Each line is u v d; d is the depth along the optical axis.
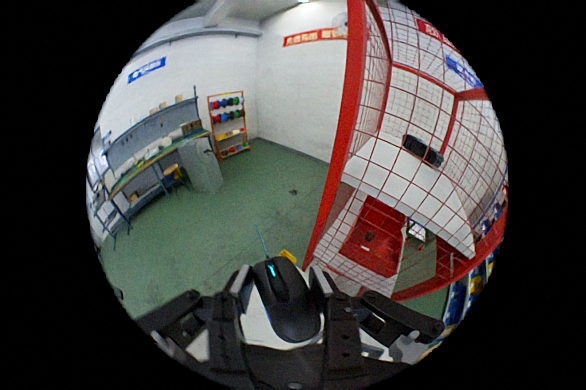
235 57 1.623
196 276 0.822
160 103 0.961
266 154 2.769
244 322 0.167
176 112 1.416
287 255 0.304
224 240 1.207
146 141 1.107
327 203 0.339
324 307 0.054
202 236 1.188
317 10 0.619
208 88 1.688
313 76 1.643
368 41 0.767
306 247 1.241
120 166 0.664
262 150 2.930
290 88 2.030
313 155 2.565
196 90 1.512
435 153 0.341
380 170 0.308
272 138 3.091
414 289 0.249
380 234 0.686
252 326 0.163
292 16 0.871
